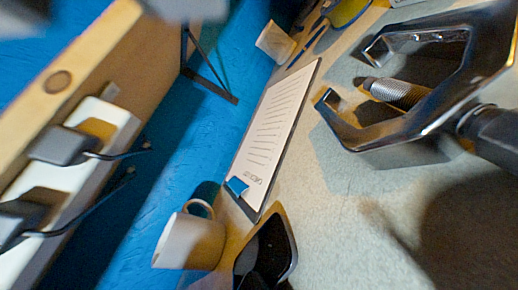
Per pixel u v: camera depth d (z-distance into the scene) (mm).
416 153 100
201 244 257
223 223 314
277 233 174
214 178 445
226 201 365
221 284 237
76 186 135
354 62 222
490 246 77
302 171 207
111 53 146
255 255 186
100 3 358
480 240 80
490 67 76
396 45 158
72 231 295
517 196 77
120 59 163
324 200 161
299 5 680
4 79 283
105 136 146
